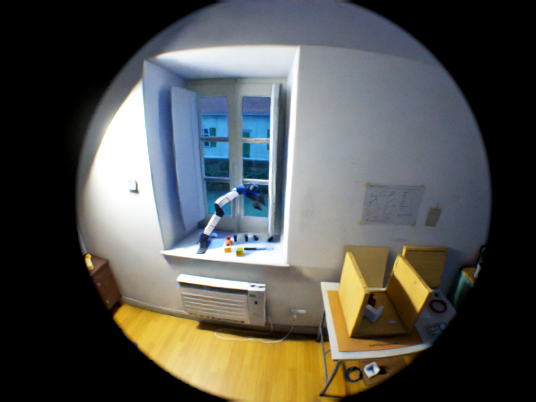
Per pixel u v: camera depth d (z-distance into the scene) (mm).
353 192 1198
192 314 1536
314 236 1319
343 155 1127
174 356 1313
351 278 1063
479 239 1254
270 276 1459
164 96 1239
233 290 1405
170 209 1469
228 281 1452
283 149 1563
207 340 1517
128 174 1252
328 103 1037
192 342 1476
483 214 1184
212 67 1215
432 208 1198
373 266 1335
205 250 1496
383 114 1034
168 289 1597
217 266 1460
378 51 922
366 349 891
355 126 1068
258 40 945
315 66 976
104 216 1391
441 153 1077
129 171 1243
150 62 1046
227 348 1467
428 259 1276
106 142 1180
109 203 1344
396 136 1068
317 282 1452
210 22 913
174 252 1449
